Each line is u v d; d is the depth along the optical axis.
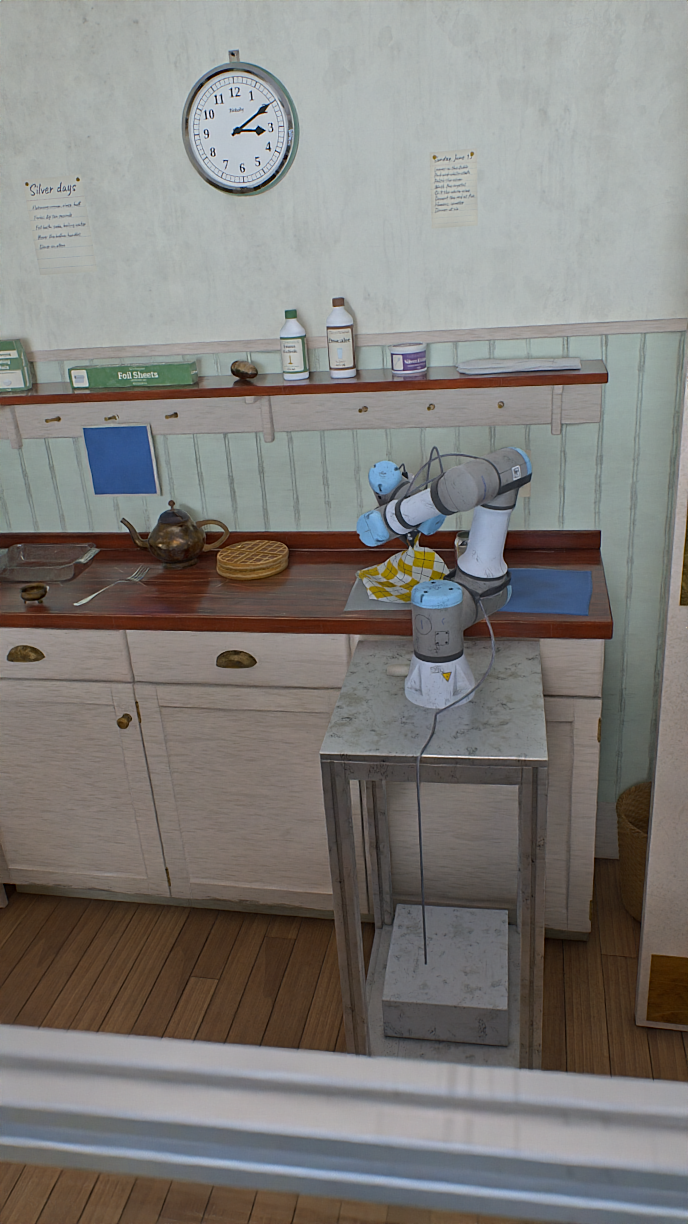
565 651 1.876
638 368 2.035
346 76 1.917
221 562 2.202
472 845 2.127
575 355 2.050
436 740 1.523
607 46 1.807
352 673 1.770
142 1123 0.386
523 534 2.221
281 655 2.012
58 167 2.107
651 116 1.839
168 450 2.339
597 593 1.950
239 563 2.173
